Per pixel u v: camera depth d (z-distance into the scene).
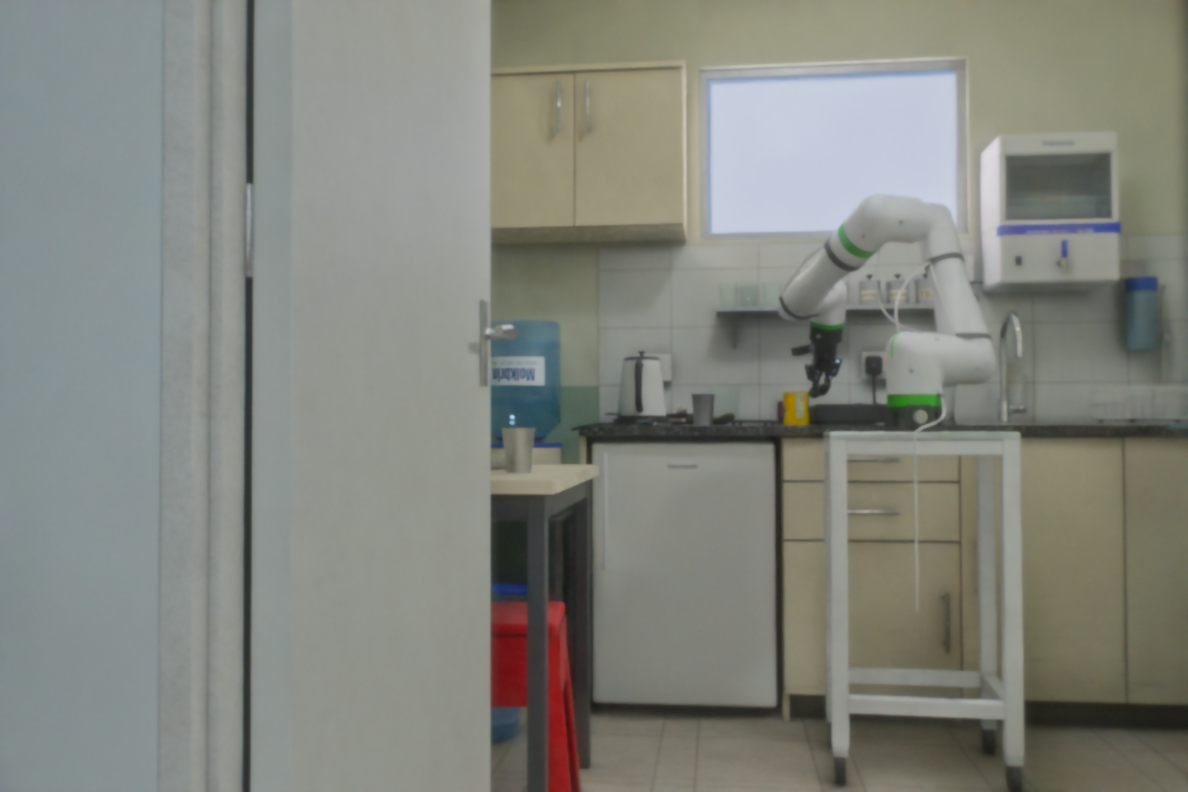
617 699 3.139
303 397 1.051
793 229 3.683
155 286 0.928
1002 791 2.498
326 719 1.107
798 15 3.651
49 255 0.940
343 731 1.157
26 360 0.940
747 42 3.669
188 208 0.926
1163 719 3.017
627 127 3.405
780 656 3.212
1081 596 2.984
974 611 3.016
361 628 1.217
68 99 0.942
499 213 3.447
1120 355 3.499
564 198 3.424
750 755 2.775
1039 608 2.996
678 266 3.673
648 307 3.682
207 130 0.950
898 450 2.537
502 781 2.577
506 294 3.746
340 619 1.150
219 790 0.942
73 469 0.933
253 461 1.025
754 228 3.698
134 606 0.923
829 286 3.038
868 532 3.055
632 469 3.150
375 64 1.277
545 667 2.012
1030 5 3.563
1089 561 2.984
